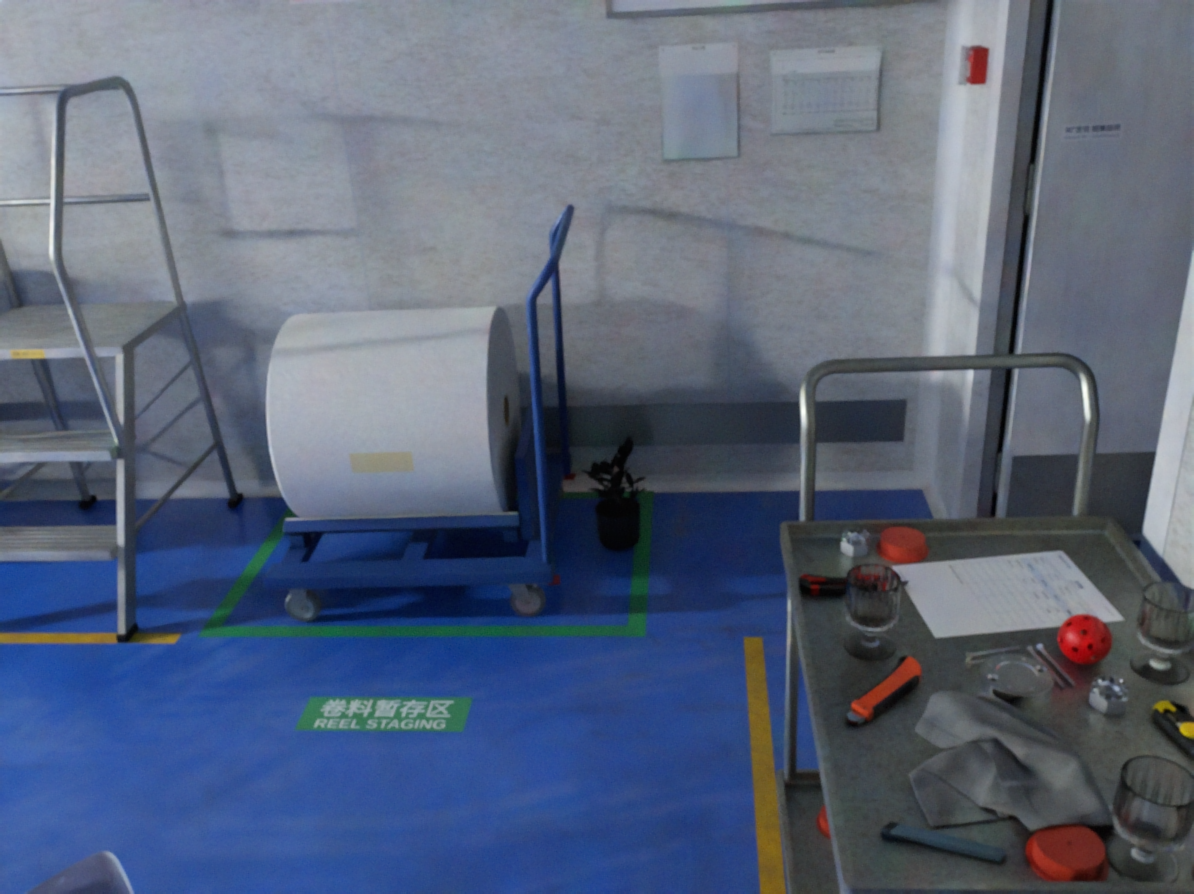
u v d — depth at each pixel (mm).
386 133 3252
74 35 3200
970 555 1852
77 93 2822
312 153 3295
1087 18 2600
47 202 3259
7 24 3202
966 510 3196
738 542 3333
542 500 2872
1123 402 3017
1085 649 1531
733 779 2401
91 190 3400
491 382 2884
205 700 2765
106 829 2369
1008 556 1841
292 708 2716
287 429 2867
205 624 3084
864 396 3492
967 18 2972
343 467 2895
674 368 3503
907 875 1238
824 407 3517
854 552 1861
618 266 3372
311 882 2201
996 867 1241
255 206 3381
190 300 3534
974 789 1343
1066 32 2616
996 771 1348
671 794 2370
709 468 3647
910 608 1719
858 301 3359
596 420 3601
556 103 3175
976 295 2956
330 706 2711
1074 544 1865
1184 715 1432
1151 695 1497
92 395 3713
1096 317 2916
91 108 3289
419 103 3206
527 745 2541
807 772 2171
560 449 3661
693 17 3045
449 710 2671
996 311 2932
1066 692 1513
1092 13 2595
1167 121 2693
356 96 3212
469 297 3454
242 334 3571
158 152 3331
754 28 3045
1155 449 3073
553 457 3567
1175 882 1208
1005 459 3128
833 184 3212
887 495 3553
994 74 2739
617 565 3250
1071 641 1541
